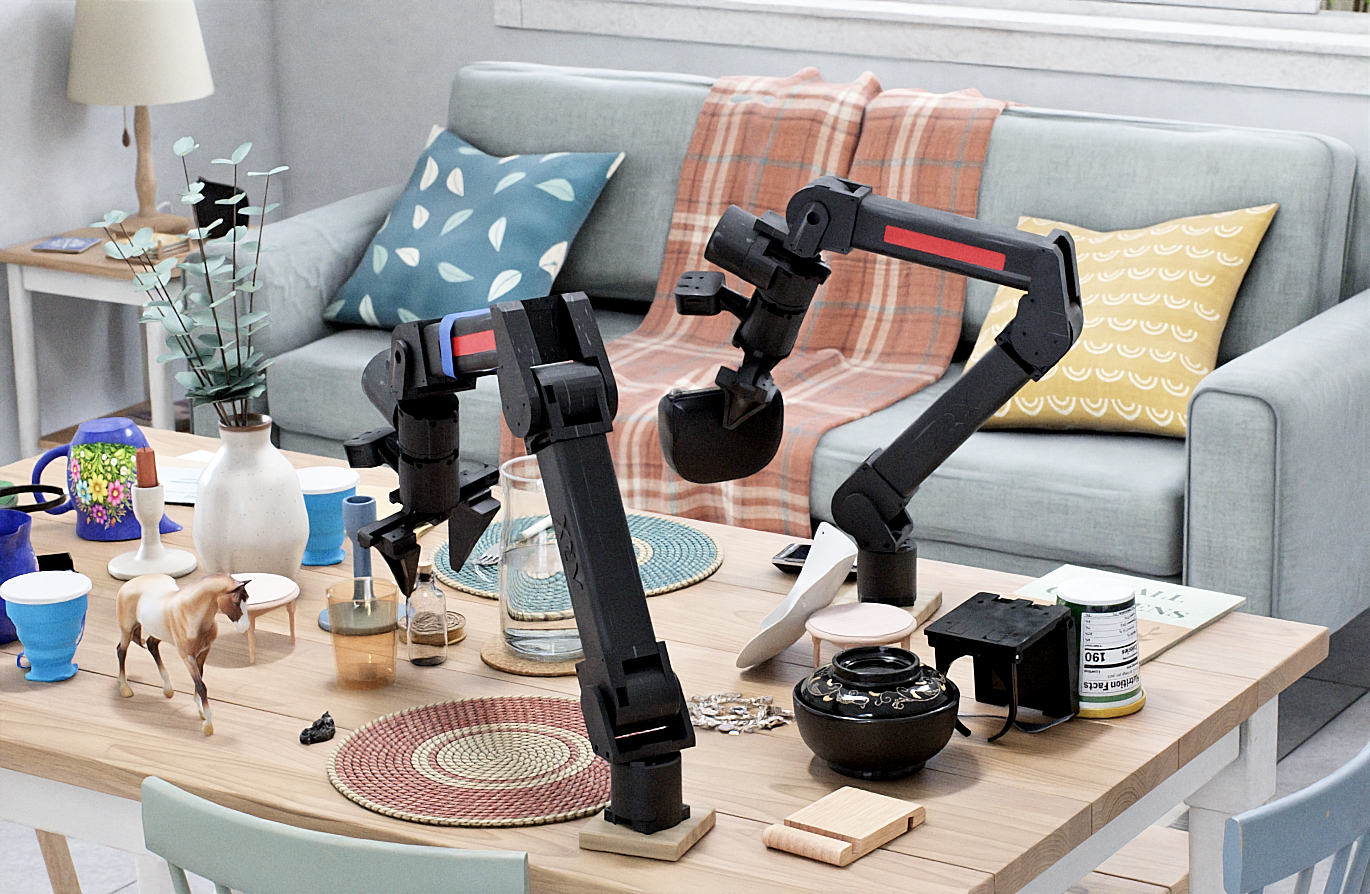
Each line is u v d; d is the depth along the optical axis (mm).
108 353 6466
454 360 2977
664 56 6258
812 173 5739
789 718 3112
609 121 5956
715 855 2799
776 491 5279
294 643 3342
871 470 3329
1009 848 2801
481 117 6097
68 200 6316
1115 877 3489
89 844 4803
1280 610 4864
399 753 3027
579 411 2841
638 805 2803
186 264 3343
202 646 3095
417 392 3072
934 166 5607
